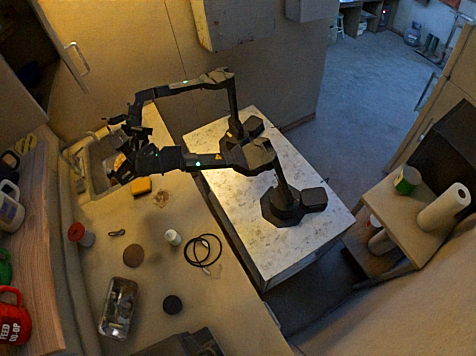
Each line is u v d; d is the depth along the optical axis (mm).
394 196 912
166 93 729
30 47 729
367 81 2590
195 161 574
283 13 1246
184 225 865
